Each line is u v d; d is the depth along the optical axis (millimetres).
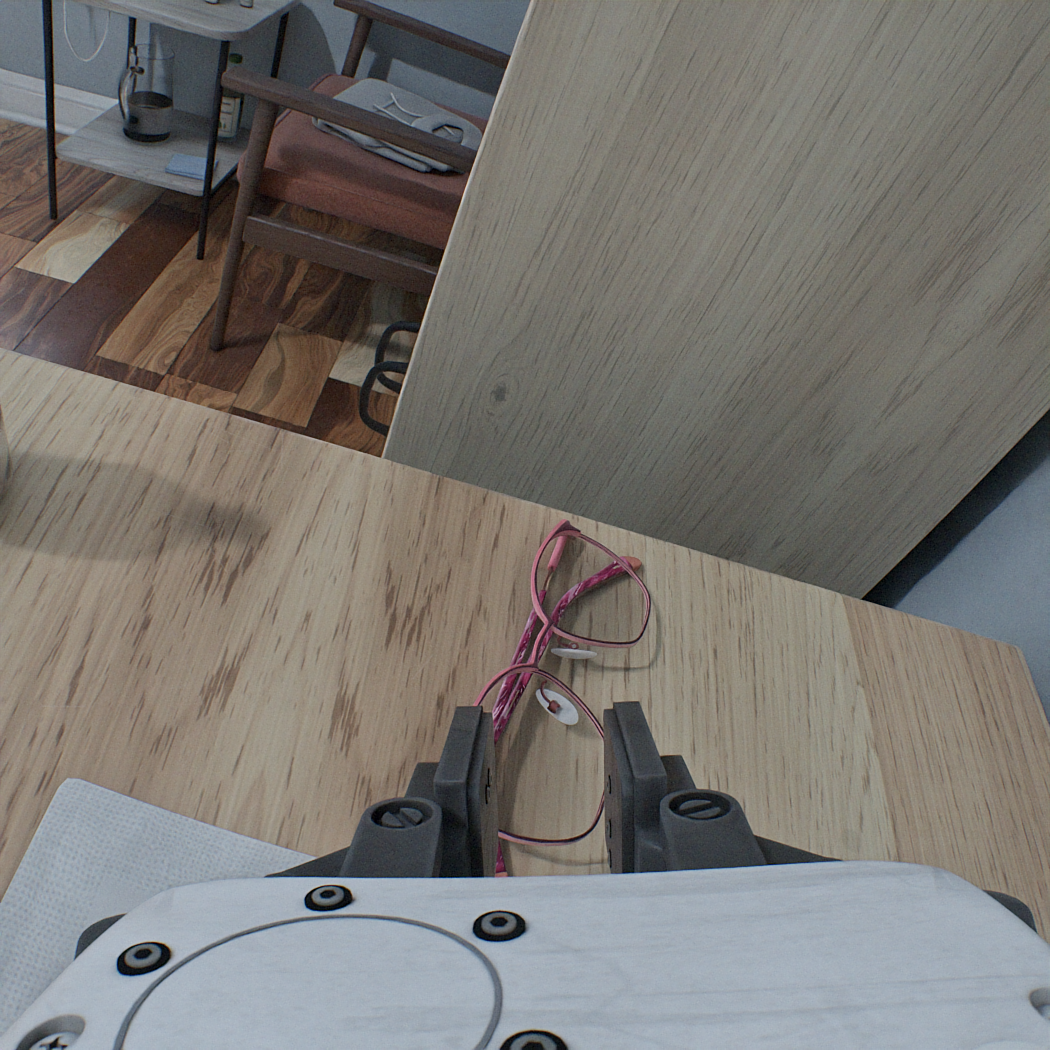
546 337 368
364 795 205
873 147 289
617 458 421
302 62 1776
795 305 346
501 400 397
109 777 183
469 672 243
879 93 273
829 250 325
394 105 1485
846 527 449
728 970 61
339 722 217
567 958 64
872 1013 54
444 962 64
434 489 289
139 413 263
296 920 71
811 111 282
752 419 396
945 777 282
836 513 441
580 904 75
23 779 174
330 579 247
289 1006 57
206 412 274
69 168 1778
